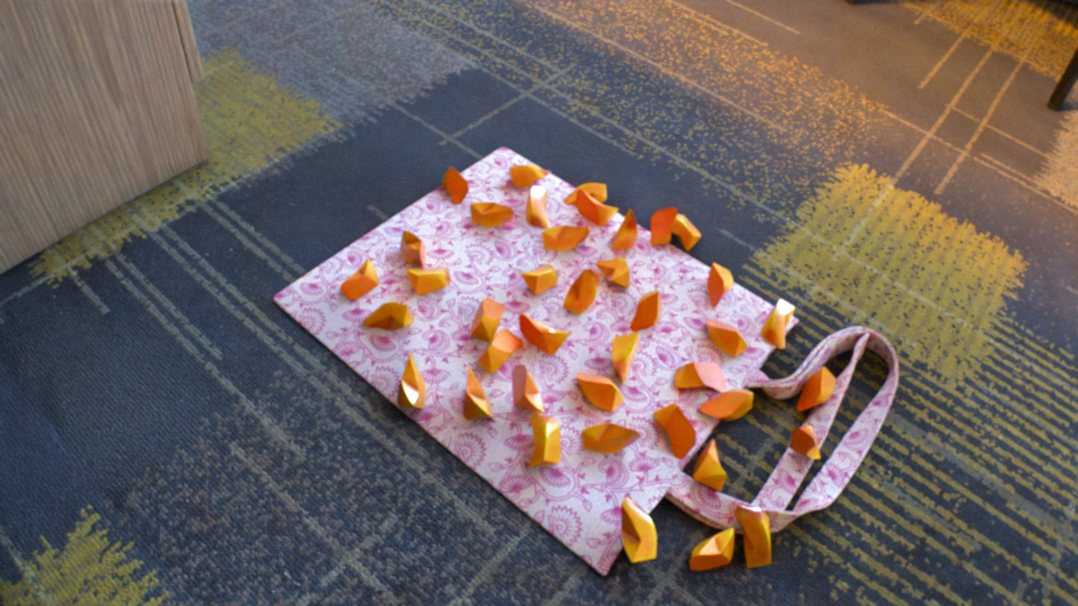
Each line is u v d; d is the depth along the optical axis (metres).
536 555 0.609
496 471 0.651
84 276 0.751
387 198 0.876
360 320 0.741
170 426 0.649
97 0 0.672
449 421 0.678
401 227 0.836
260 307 0.749
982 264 0.914
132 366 0.686
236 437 0.650
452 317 0.753
